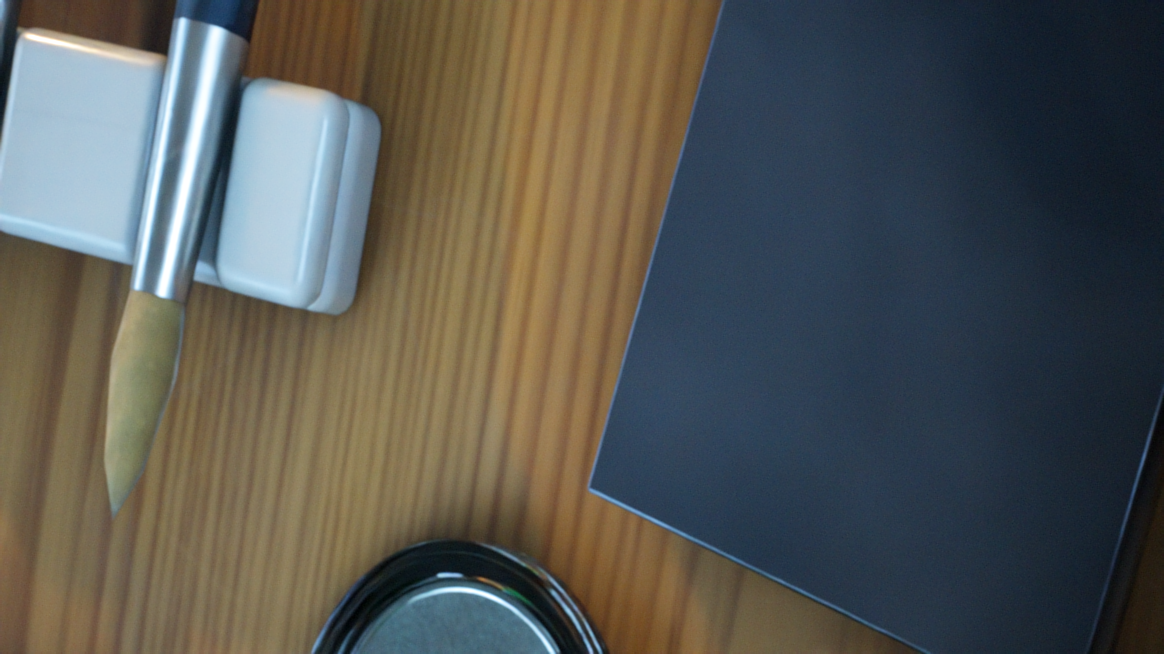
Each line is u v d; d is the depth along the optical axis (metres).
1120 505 0.248
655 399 0.270
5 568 0.328
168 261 0.297
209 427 0.316
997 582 0.252
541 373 0.297
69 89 0.309
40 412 0.327
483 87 0.303
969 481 0.254
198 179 0.298
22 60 0.313
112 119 0.306
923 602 0.256
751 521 0.264
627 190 0.293
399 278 0.306
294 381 0.311
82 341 0.325
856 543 0.259
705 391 0.267
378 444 0.305
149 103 0.304
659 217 0.291
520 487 0.297
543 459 0.296
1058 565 0.250
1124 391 0.248
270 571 0.311
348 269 0.303
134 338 0.296
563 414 0.295
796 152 0.265
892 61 0.261
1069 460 0.250
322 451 0.309
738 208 0.267
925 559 0.256
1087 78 0.252
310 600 0.308
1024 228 0.254
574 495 0.294
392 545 0.304
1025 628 0.251
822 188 0.263
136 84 0.305
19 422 0.329
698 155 0.270
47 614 0.325
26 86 0.312
